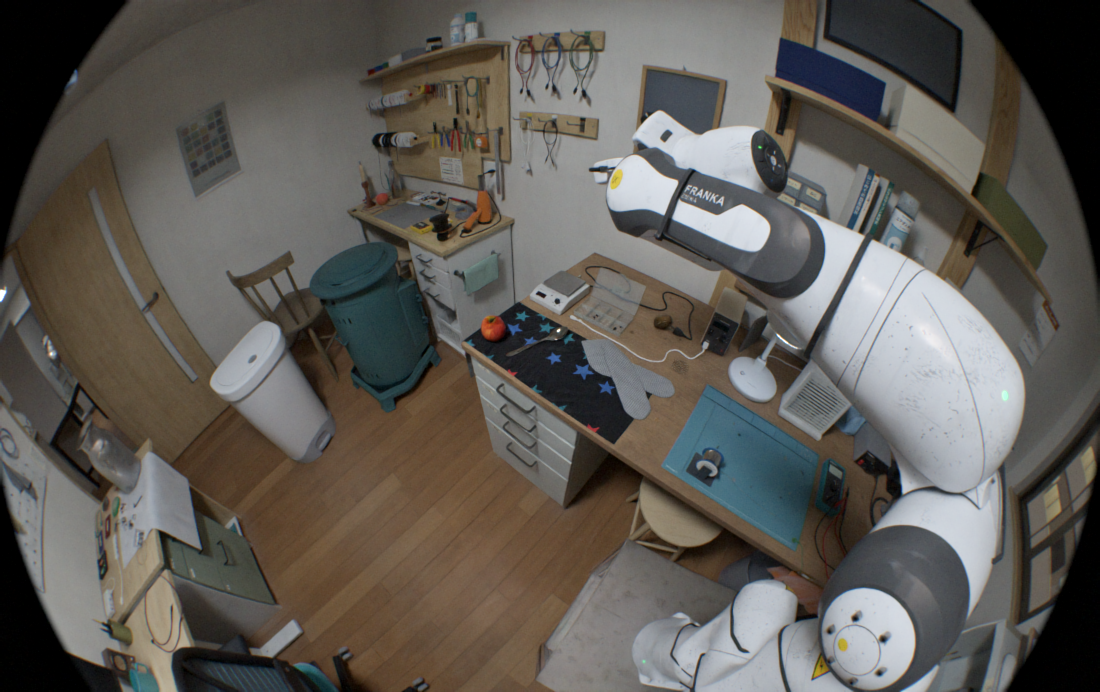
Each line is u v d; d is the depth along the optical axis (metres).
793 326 0.174
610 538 1.236
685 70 0.638
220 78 0.582
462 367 1.840
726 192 0.186
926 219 0.392
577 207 1.248
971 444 0.055
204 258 1.110
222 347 1.446
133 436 0.850
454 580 1.098
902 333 0.099
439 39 0.903
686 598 0.591
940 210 0.338
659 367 0.873
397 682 0.775
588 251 1.357
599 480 1.414
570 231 1.351
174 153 0.615
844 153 0.495
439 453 1.479
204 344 1.312
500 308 1.829
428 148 1.524
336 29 0.918
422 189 1.848
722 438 0.720
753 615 0.282
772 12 0.345
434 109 1.302
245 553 0.895
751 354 0.920
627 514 1.306
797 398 0.705
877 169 0.444
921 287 0.090
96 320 0.467
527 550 1.201
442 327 1.910
